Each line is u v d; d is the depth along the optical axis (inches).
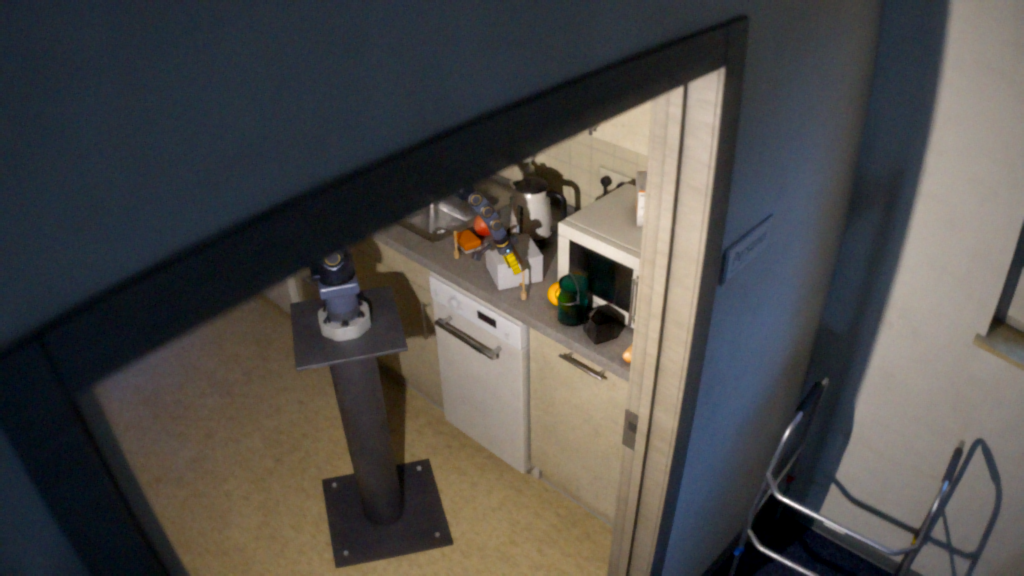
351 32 27.23
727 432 80.80
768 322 76.23
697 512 85.38
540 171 118.36
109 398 135.52
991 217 70.93
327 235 29.80
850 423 96.90
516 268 95.43
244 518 113.61
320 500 117.05
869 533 101.78
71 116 20.46
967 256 75.10
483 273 104.55
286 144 27.19
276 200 27.86
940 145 72.30
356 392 96.45
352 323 91.18
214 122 24.59
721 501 91.52
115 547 27.05
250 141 25.99
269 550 108.73
